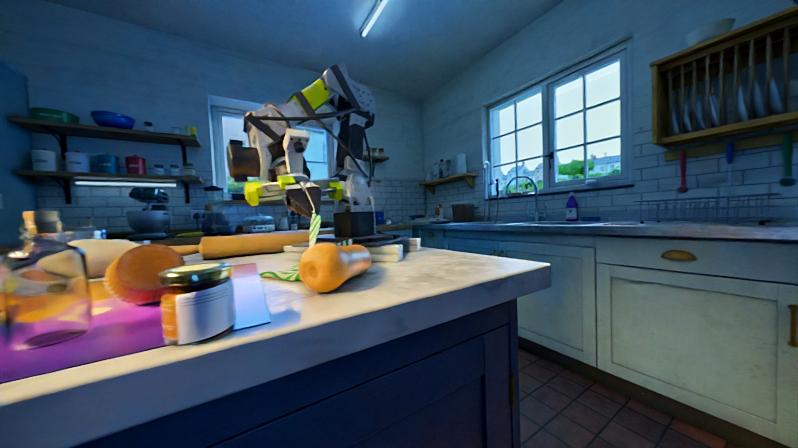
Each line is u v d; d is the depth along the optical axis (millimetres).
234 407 208
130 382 155
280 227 2380
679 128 1401
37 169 1633
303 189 431
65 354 172
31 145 1714
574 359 1513
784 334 874
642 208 1604
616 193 1712
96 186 1882
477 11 1991
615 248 1261
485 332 375
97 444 168
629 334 1239
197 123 2190
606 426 1131
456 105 2921
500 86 2421
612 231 1248
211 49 2237
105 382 149
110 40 1914
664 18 1479
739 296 955
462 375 346
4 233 1483
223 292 192
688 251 1054
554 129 2109
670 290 1110
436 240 2456
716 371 1012
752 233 904
